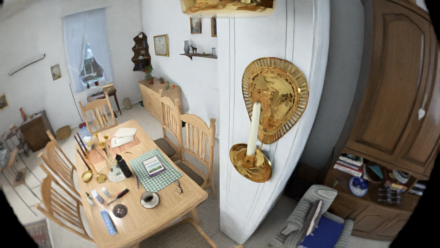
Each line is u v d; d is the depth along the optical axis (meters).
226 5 0.164
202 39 2.094
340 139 1.028
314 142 1.365
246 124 0.465
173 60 2.822
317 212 0.634
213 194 1.442
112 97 3.414
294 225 0.661
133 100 3.900
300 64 0.293
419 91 0.249
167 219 0.687
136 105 3.858
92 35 2.553
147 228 0.604
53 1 1.440
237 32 0.381
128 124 1.677
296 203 1.294
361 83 0.753
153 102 2.997
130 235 0.527
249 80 0.399
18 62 1.120
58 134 2.257
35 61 1.544
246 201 0.609
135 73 3.748
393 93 0.451
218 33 0.427
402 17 0.242
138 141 1.393
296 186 1.297
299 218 0.678
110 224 0.541
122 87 3.568
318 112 1.265
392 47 0.389
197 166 2.007
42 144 1.728
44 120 1.831
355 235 0.535
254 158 0.365
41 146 1.702
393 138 0.465
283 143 0.385
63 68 2.236
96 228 0.483
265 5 0.169
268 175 0.437
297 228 0.643
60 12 1.725
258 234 1.033
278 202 1.366
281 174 0.425
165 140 1.838
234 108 0.481
